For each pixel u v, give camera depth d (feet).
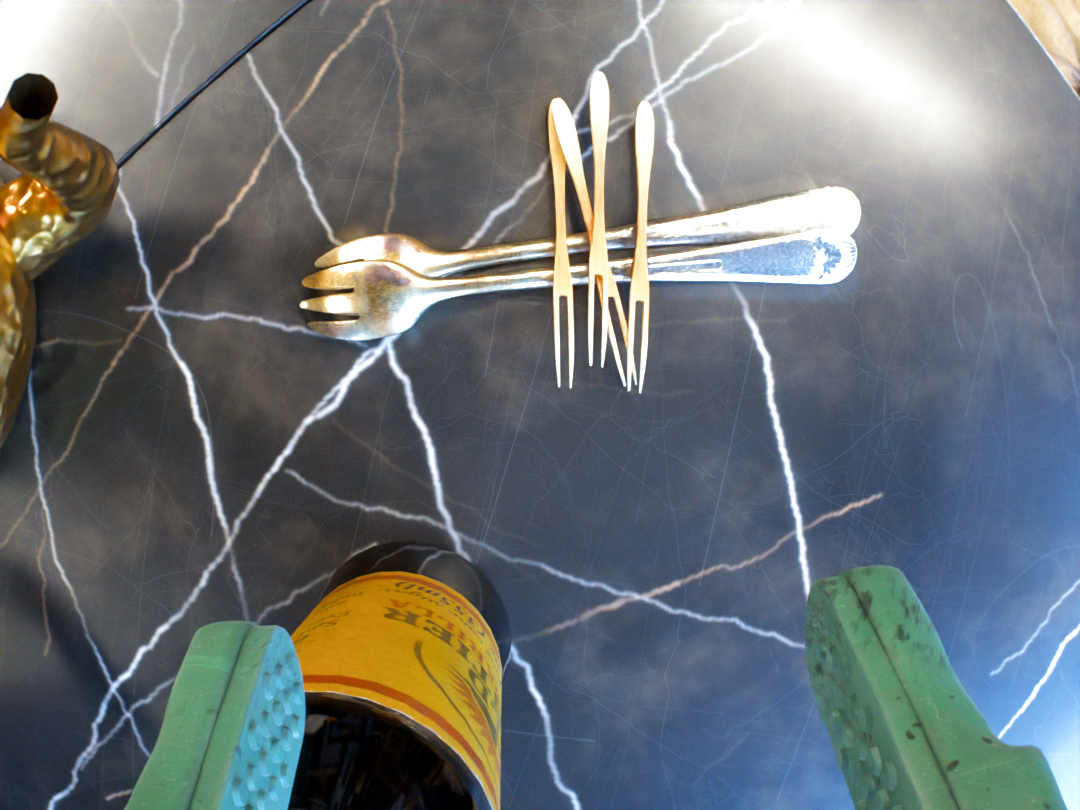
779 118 0.937
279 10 0.930
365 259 0.917
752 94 0.935
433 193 0.942
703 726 0.974
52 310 0.948
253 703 0.308
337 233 0.944
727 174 0.940
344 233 0.944
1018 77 0.932
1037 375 0.952
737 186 0.941
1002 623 0.968
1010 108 0.935
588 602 0.966
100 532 0.962
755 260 0.932
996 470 0.958
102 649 0.970
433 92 0.936
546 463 0.957
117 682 0.972
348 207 0.943
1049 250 0.944
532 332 0.950
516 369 0.952
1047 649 0.971
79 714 0.975
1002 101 0.934
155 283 0.947
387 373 0.952
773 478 0.958
